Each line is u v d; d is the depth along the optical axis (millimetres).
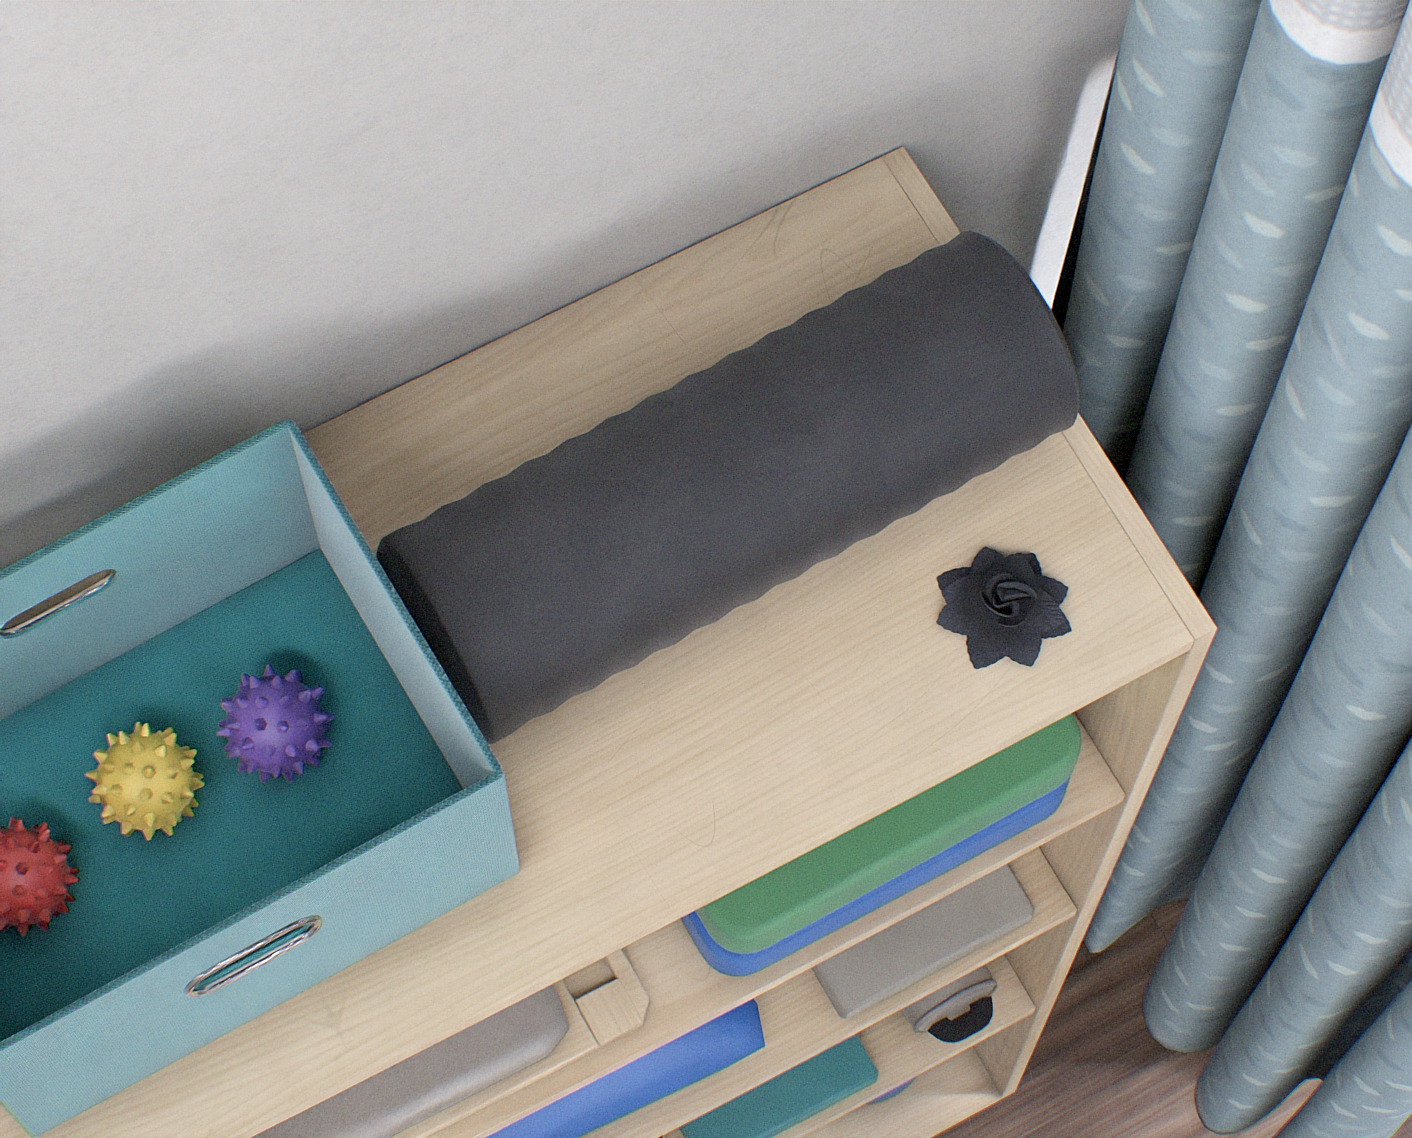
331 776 2094
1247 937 2783
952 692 2126
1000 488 2182
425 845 1924
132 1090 2017
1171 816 2784
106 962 2044
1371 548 2084
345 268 2027
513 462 2186
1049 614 2140
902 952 2711
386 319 2116
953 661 2135
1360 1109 2726
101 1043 1912
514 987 2047
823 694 2125
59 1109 1979
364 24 1790
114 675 2119
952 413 2061
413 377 2212
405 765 2098
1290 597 2317
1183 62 2010
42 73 1666
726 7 1984
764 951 2356
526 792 2097
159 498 1962
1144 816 2820
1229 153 1988
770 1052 2704
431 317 2147
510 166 2022
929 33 2154
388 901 1978
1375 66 1823
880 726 2117
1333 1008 2658
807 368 2054
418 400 2203
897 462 2059
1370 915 2413
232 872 2069
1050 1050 3521
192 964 1878
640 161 2105
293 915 1902
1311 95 1853
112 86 1712
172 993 1904
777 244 2251
